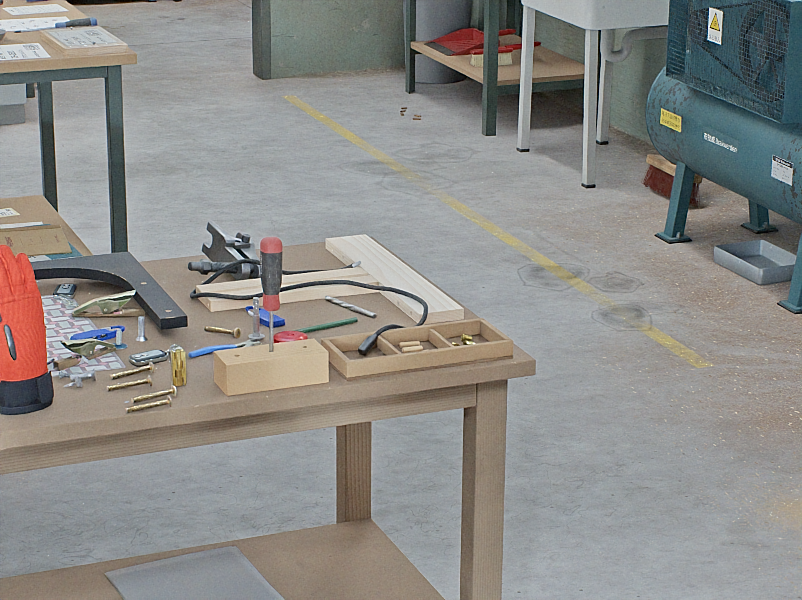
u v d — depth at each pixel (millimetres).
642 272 5630
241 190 6411
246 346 2909
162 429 2731
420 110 7499
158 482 4218
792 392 4752
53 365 2824
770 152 5334
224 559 3367
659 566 3861
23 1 5263
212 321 3032
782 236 5978
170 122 7281
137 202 6266
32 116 7350
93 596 3246
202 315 3058
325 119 7347
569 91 7547
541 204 6287
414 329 2929
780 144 5300
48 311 3067
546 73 7203
